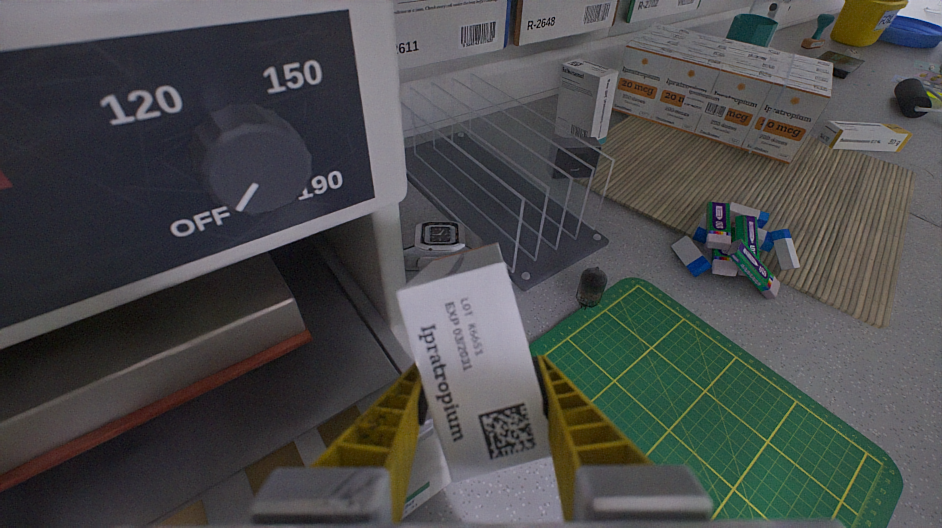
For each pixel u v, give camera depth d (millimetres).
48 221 133
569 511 107
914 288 451
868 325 410
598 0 710
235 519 202
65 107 120
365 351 282
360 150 185
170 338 189
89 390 171
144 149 137
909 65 981
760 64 610
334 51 156
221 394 254
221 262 176
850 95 826
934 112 794
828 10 1240
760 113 593
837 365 375
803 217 522
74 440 181
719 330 394
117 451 228
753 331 396
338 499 85
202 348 193
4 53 108
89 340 185
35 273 138
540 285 419
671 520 86
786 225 508
